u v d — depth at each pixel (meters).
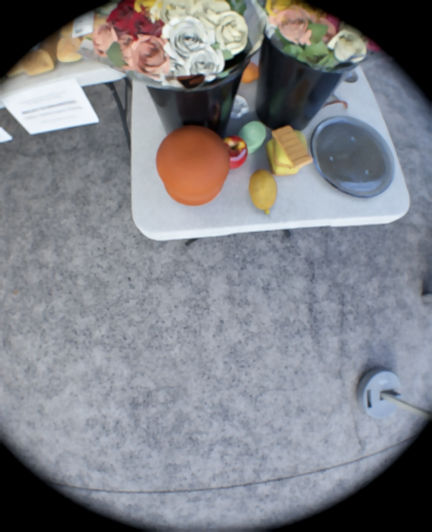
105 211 1.358
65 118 0.832
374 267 1.311
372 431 1.144
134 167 0.601
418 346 1.229
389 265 1.314
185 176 0.446
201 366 1.211
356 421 1.157
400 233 1.351
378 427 1.148
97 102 1.502
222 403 1.178
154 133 0.619
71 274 1.290
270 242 1.332
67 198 1.372
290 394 1.187
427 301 1.238
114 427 1.148
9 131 1.468
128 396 1.179
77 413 1.157
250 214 0.580
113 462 1.112
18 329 1.231
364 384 1.140
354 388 1.190
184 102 0.421
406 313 1.264
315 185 0.596
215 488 1.097
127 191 1.381
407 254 1.328
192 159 0.443
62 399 1.168
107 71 0.676
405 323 1.253
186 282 1.288
